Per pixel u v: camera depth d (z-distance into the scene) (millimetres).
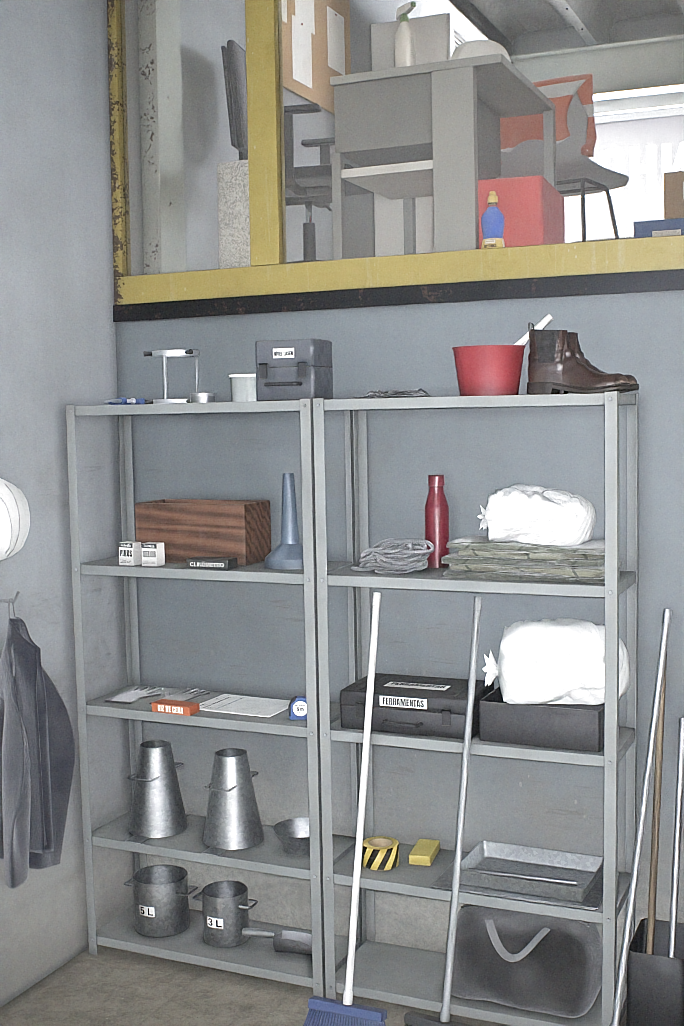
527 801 3767
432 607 3845
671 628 3541
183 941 4030
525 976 3491
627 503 3552
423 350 3787
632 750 3605
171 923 4074
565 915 3391
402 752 3929
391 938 4001
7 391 3719
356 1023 3448
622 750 3395
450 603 3819
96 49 4107
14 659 3661
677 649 3539
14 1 3702
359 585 3570
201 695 4118
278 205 3951
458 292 3713
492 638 3772
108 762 4249
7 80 3683
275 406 3635
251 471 4073
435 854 3806
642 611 3573
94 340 4136
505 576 3434
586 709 3620
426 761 3897
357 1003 3718
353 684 3731
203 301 4082
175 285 4130
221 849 3901
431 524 3715
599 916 3350
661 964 3344
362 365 3876
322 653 3634
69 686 4034
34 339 3836
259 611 4104
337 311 3897
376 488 3891
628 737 3491
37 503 3865
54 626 3955
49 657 3932
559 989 3445
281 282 3964
